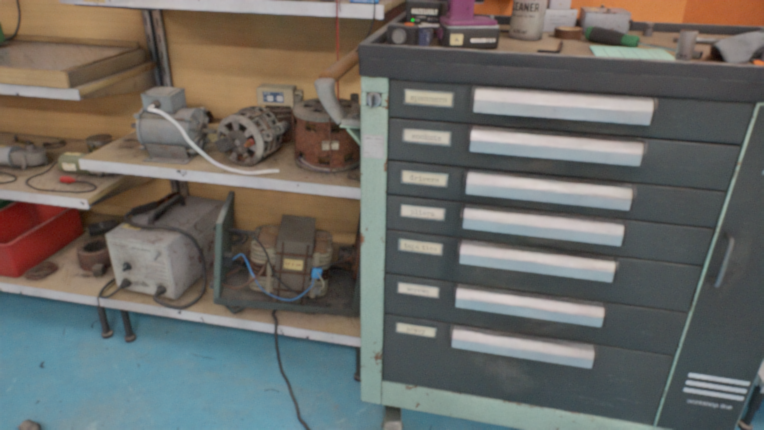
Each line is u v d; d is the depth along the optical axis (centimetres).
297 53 170.2
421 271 113.5
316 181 138.8
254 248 149.5
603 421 120.0
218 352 169.9
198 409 149.7
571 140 93.7
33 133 204.2
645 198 97.3
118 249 158.4
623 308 107.5
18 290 169.0
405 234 110.6
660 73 87.6
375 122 101.6
